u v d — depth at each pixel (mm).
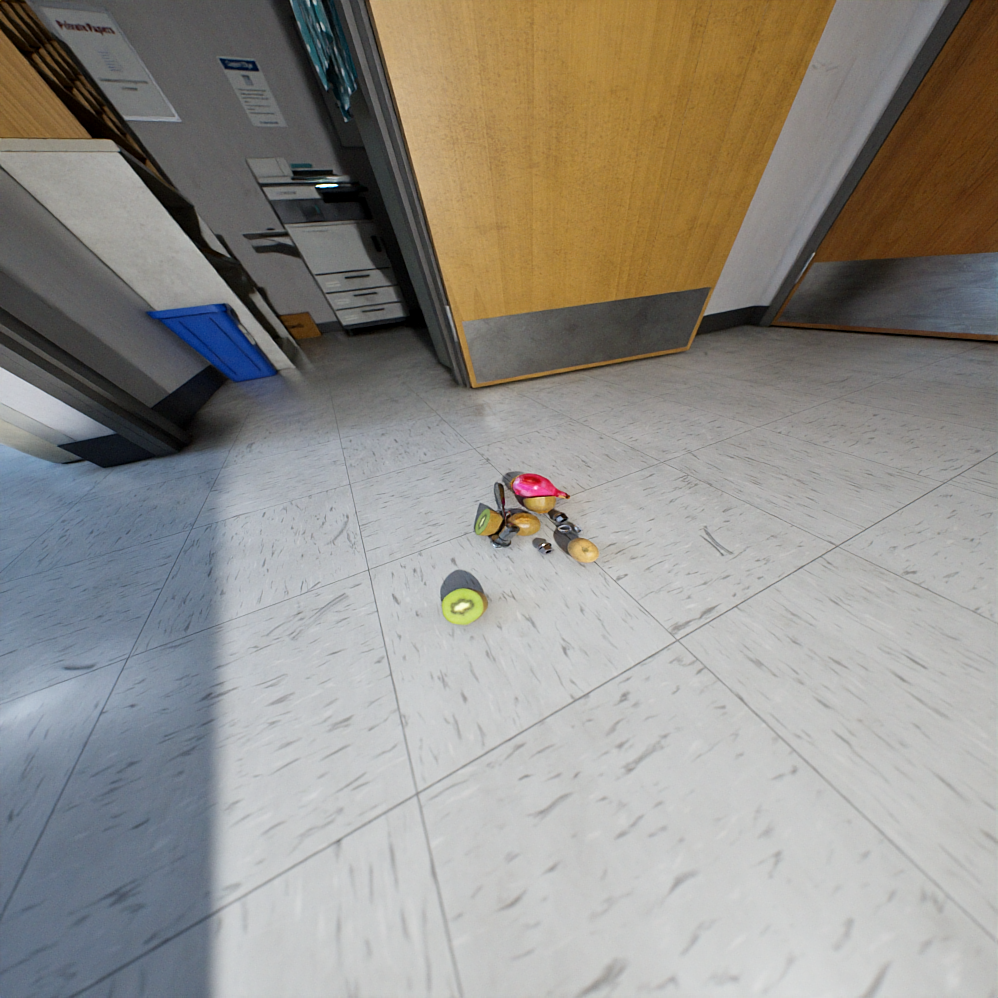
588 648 308
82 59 1508
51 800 250
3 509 655
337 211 1871
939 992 155
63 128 903
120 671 334
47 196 973
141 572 458
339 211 1875
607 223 733
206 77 1674
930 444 535
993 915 170
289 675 314
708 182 724
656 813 213
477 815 220
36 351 605
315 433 841
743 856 195
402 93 501
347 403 1032
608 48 523
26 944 193
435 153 564
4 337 568
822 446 561
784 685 267
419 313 3026
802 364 927
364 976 173
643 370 1024
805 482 483
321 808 231
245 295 1933
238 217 2092
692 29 532
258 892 201
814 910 177
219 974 178
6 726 299
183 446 850
